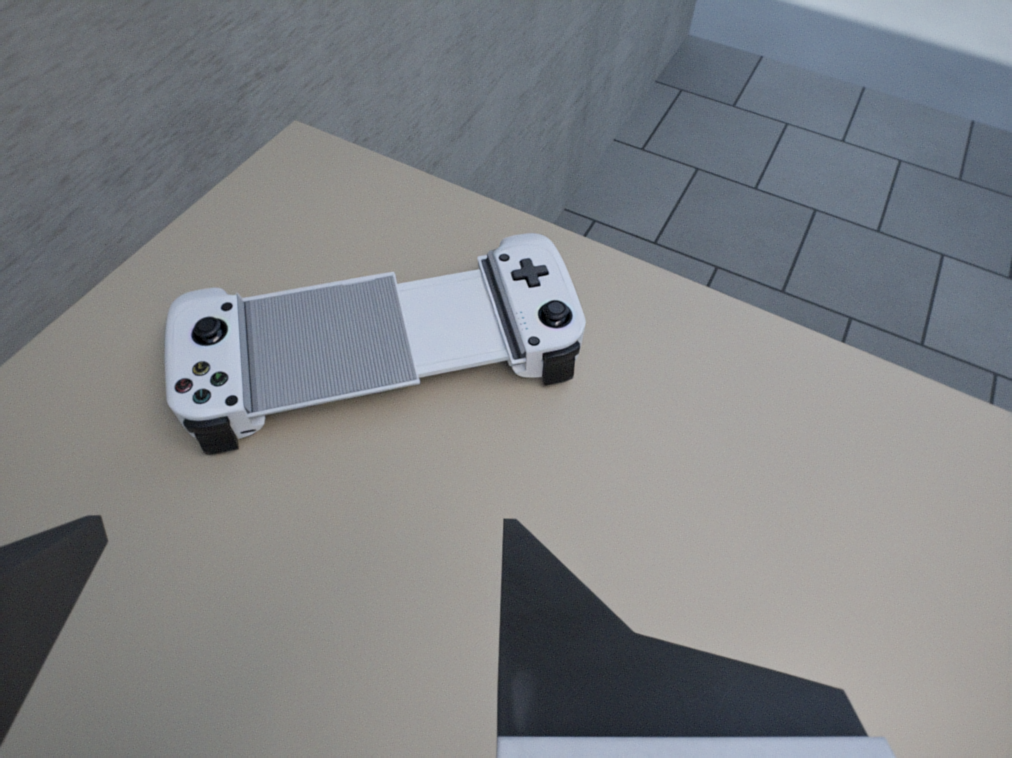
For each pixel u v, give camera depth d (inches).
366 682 12.87
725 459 15.64
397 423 15.98
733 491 15.20
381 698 12.72
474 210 19.97
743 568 14.24
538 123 51.11
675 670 3.13
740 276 61.90
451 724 12.50
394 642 13.28
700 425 16.12
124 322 17.45
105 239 21.59
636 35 64.49
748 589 13.99
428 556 14.25
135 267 18.49
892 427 16.19
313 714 12.54
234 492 14.94
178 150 22.74
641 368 16.99
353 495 14.96
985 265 63.38
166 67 21.03
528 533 4.79
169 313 16.03
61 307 21.14
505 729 2.81
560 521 14.73
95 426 15.77
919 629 13.60
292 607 13.61
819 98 77.25
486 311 16.75
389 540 14.42
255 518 14.62
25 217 18.94
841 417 16.32
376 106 31.82
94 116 19.56
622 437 15.90
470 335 16.33
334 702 12.66
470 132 41.63
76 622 13.34
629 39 63.01
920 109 76.61
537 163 54.43
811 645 13.40
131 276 18.31
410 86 33.69
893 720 12.67
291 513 14.70
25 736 12.21
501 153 47.18
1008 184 69.86
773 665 13.18
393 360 15.73
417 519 14.69
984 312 60.20
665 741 2.64
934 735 12.53
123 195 21.53
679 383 16.77
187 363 15.21
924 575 14.22
